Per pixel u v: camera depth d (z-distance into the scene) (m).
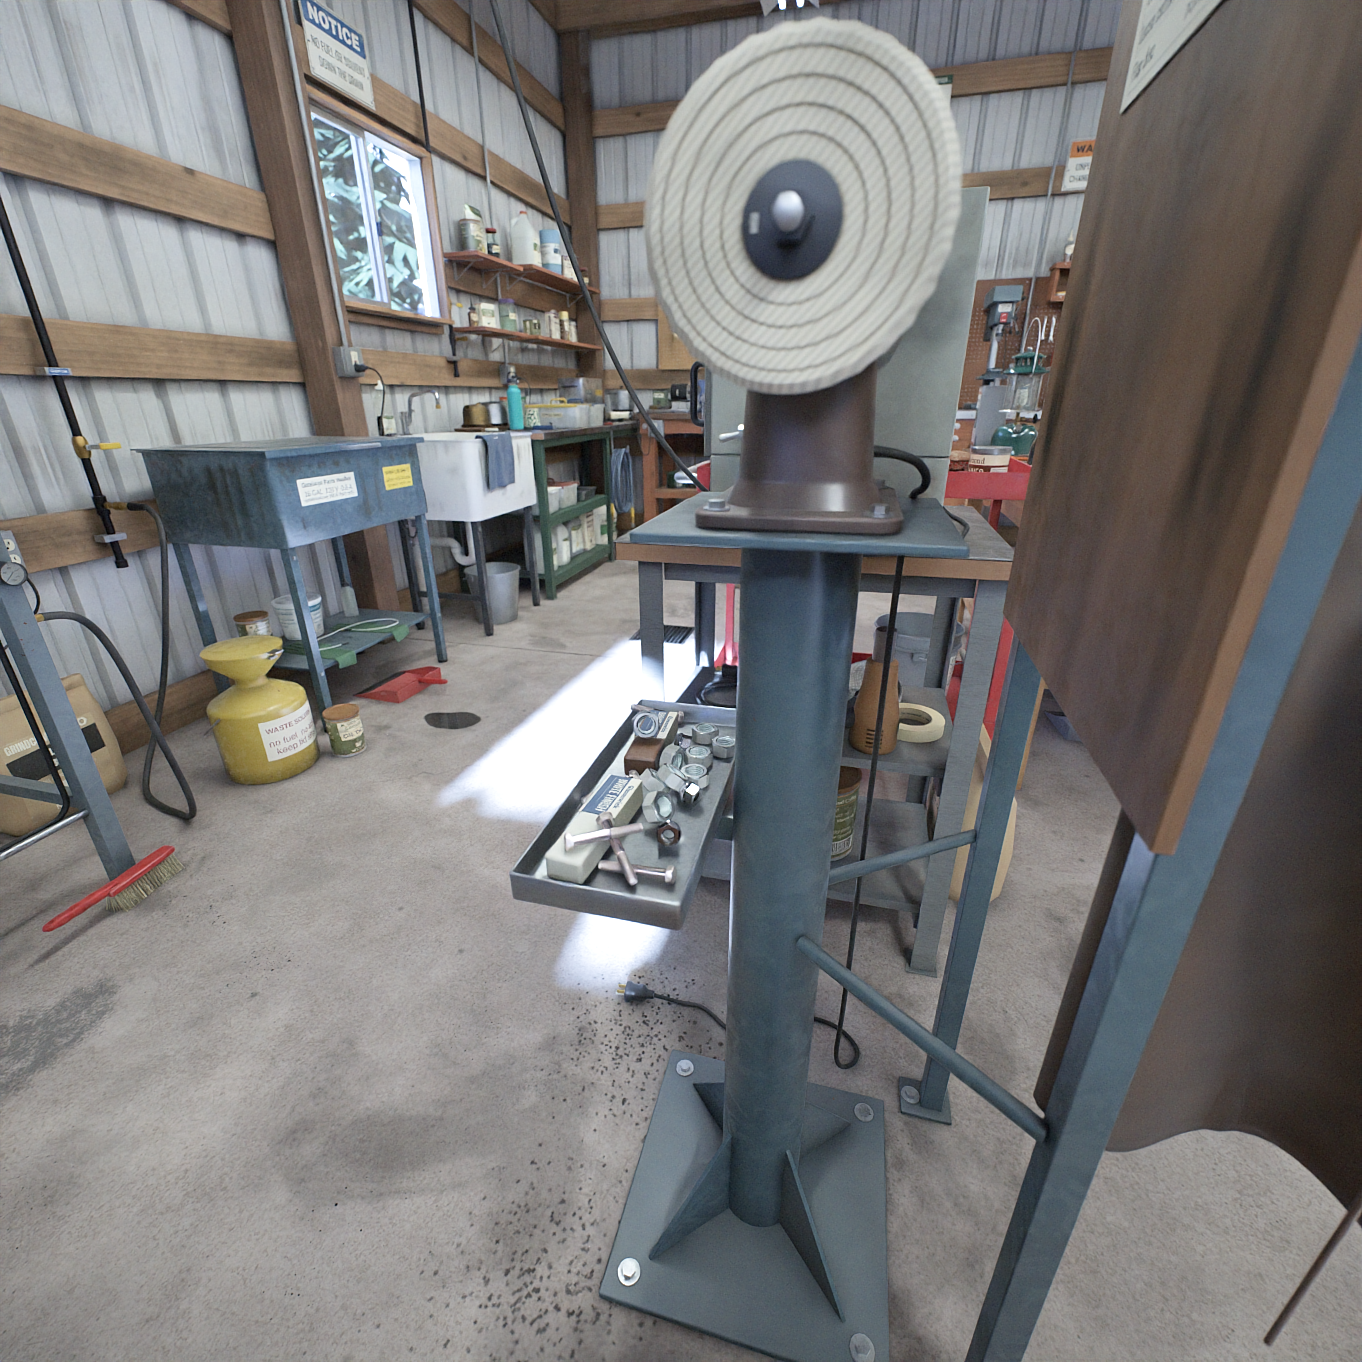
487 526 4.021
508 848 1.608
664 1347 0.760
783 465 0.485
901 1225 0.870
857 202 0.303
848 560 0.524
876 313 0.317
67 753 1.355
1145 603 0.389
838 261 0.314
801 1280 0.808
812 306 0.324
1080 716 0.475
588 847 0.575
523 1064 1.085
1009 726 0.748
